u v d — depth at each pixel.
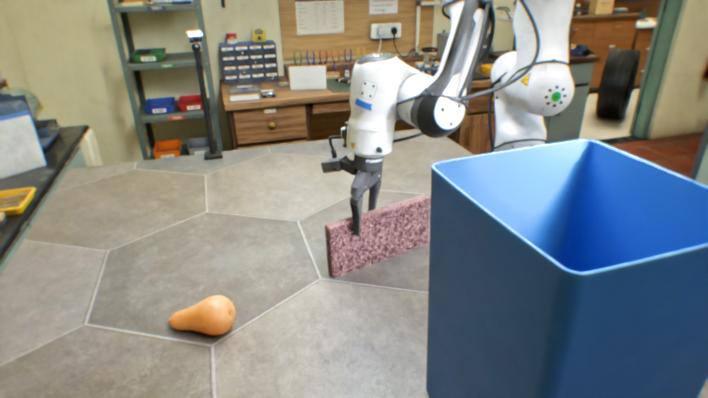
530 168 0.619
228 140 3.062
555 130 3.267
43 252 1.079
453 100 0.795
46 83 2.628
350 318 0.861
